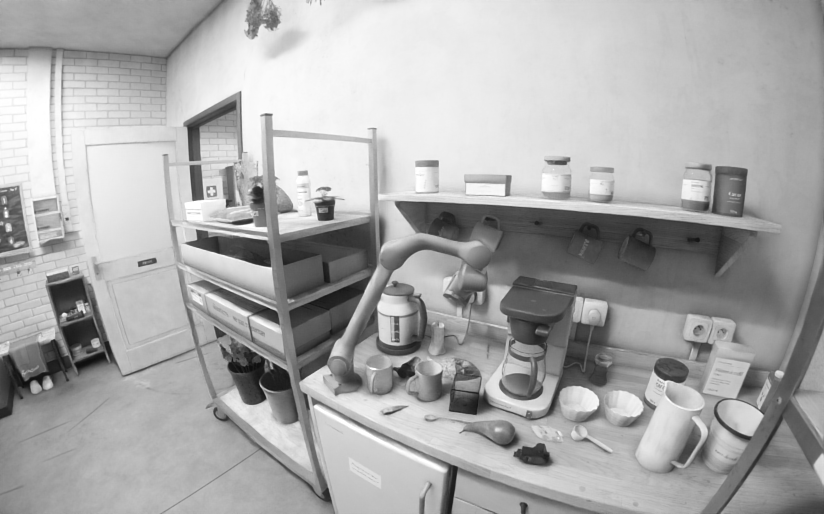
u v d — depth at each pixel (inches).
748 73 20.90
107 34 67.33
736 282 26.65
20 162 61.92
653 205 29.56
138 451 54.78
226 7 69.18
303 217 53.72
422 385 32.87
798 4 14.20
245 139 73.09
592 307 36.80
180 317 99.31
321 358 73.86
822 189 18.20
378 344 44.32
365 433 32.40
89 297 81.54
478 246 31.06
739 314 26.78
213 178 123.76
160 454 55.66
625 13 27.16
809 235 20.08
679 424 18.01
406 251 31.23
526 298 31.19
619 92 30.57
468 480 26.33
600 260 36.53
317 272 46.30
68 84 70.04
